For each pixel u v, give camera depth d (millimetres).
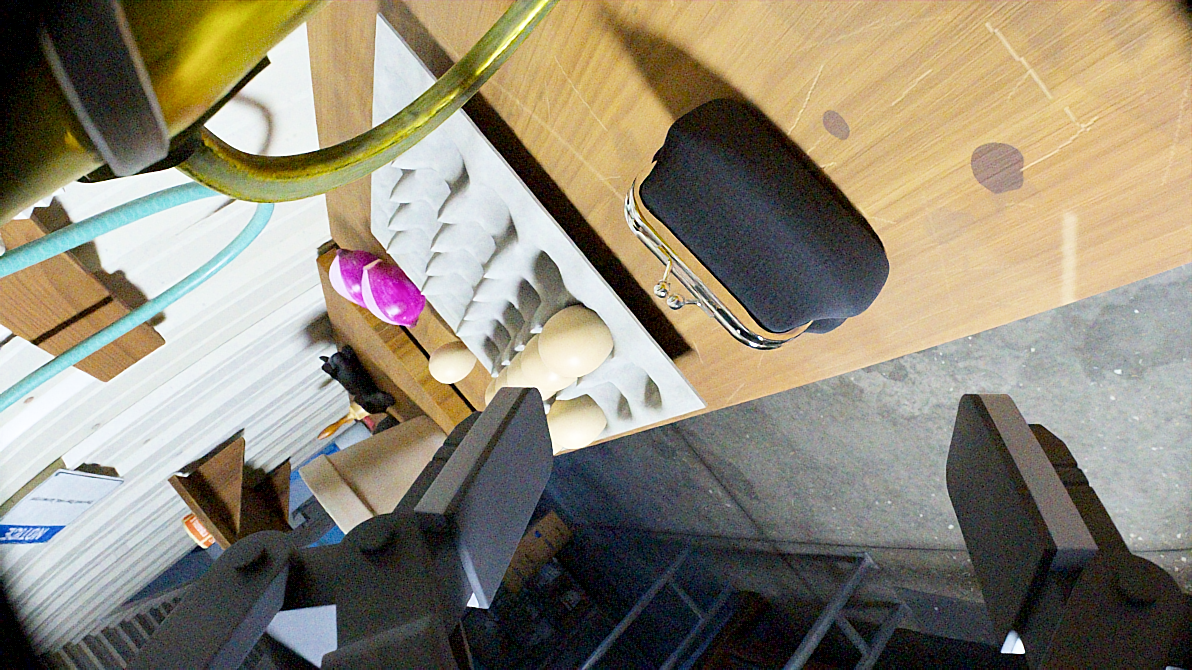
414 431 943
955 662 1977
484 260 426
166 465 1200
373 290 592
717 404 362
